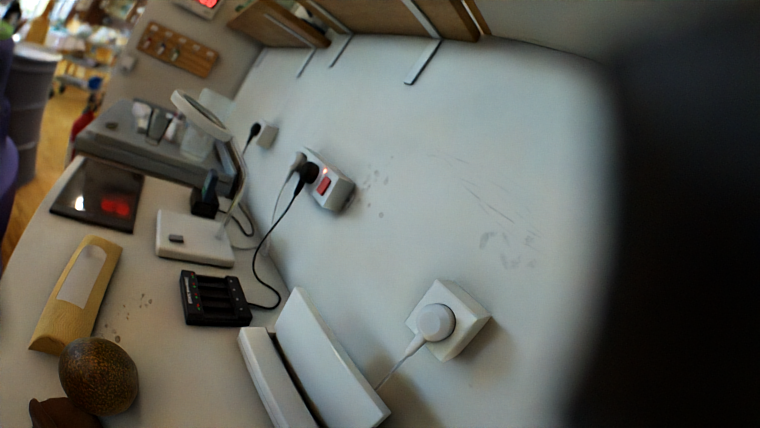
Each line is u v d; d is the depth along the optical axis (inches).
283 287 20.19
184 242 15.62
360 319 15.54
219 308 13.44
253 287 17.94
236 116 41.28
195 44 35.14
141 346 8.57
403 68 17.71
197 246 16.26
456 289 11.65
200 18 33.11
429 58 16.26
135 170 20.81
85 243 8.94
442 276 13.00
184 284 12.67
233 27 35.25
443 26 14.37
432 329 10.06
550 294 9.78
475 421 10.22
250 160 31.18
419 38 17.43
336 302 17.00
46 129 45.71
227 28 37.46
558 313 9.40
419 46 17.23
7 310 3.34
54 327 4.80
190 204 21.12
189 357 10.08
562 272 9.66
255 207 27.17
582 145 9.88
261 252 22.42
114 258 10.28
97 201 12.35
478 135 13.24
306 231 20.41
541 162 11.00
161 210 16.47
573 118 10.25
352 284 16.46
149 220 15.78
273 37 31.66
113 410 4.50
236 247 20.22
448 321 9.95
